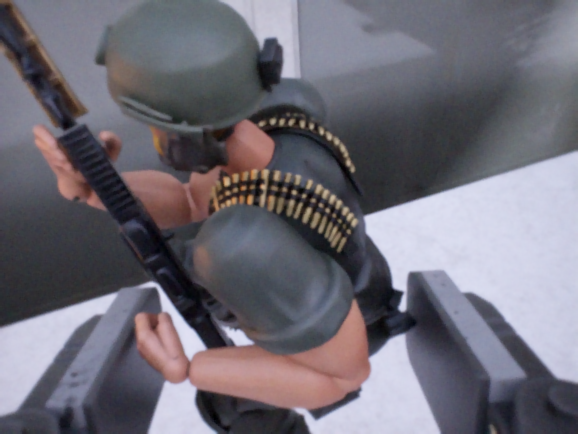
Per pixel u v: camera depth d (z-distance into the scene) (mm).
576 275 485
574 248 515
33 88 71
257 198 69
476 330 77
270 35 601
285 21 598
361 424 377
